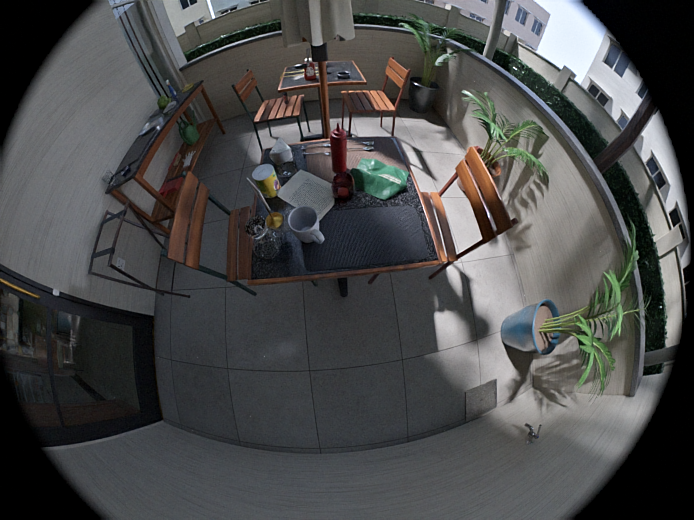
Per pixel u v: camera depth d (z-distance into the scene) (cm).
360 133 186.2
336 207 65.7
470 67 114.5
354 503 43.1
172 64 105.5
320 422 100.8
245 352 117.7
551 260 92.7
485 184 64.8
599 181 39.5
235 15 202.7
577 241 66.9
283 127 195.7
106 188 76.7
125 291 97.3
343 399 106.5
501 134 78.6
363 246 60.1
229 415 100.4
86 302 57.9
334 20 40.1
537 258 107.4
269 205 67.0
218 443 87.9
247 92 116.7
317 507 40.9
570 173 62.6
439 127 193.6
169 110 104.5
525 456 32.8
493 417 83.8
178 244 59.6
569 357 64.1
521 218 121.3
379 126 190.9
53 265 32.3
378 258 58.6
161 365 110.4
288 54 149.2
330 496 49.2
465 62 116.6
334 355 116.9
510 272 129.9
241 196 161.8
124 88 60.2
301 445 94.0
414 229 61.6
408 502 37.8
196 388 106.2
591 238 54.5
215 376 110.7
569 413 36.0
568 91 142.5
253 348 118.8
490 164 124.5
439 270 111.5
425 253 58.7
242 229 97.8
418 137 184.5
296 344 119.8
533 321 78.9
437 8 198.3
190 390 105.2
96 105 40.5
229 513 26.5
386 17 229.9
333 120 196.5
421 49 129.2
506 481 25.3
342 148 58.9
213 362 114.4
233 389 108.0
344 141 56.7
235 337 121.2
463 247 139.0
